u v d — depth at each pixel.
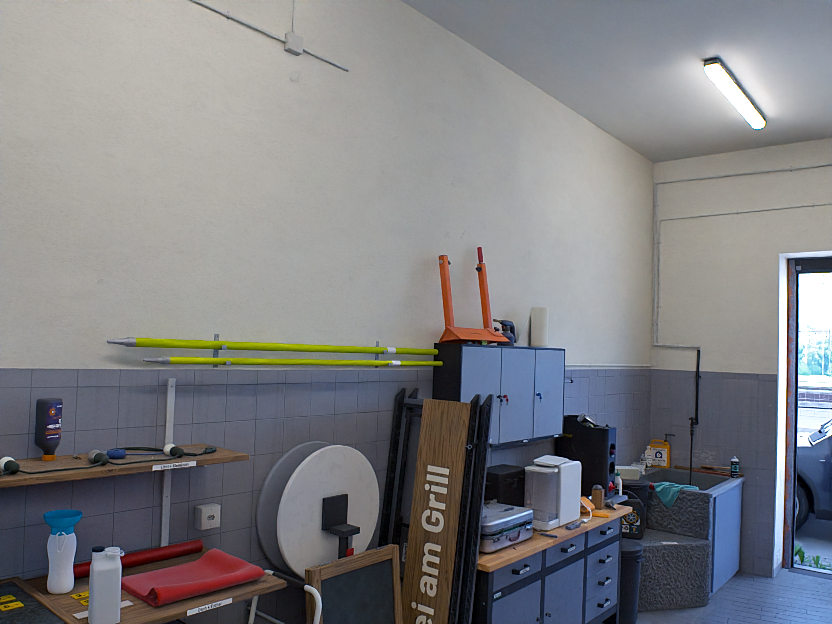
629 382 5.867
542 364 4.295
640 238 6.111
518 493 3.967
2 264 2.071
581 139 5.201
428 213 3.728
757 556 5.546
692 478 5.832
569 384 4.989
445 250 3.844
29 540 2.113
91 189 2.292
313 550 2.831
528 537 3.527
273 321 2.900
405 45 3.587
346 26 3.247
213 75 2.671
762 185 5.731
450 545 3.063
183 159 2.568
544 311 4.396
